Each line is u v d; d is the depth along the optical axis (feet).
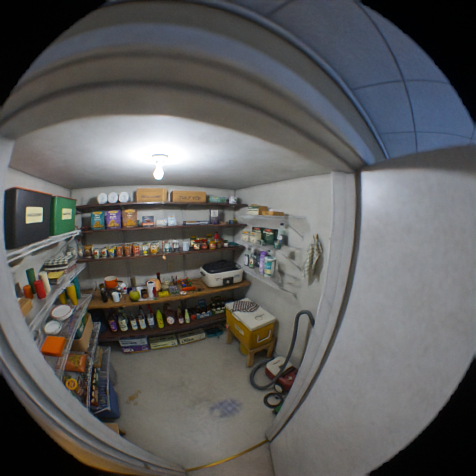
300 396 1.723
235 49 0.320
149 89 0.376
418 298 0.514
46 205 1.745
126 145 2.193
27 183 1.500
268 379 4.857
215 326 8.440
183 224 6.497
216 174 4.953
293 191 5.077
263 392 4.244
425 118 0.488
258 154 3.101
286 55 0.488
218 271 6.773
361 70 0.517
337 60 0.537
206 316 7.133
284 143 0.978
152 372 4.726
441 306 0.309
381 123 1.093
